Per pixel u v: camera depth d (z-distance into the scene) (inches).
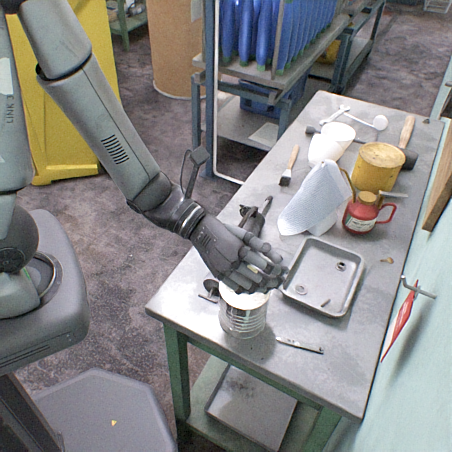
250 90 87.27
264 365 31.54
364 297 36.45
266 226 42.42
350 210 40.95
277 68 81.77
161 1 109.72
